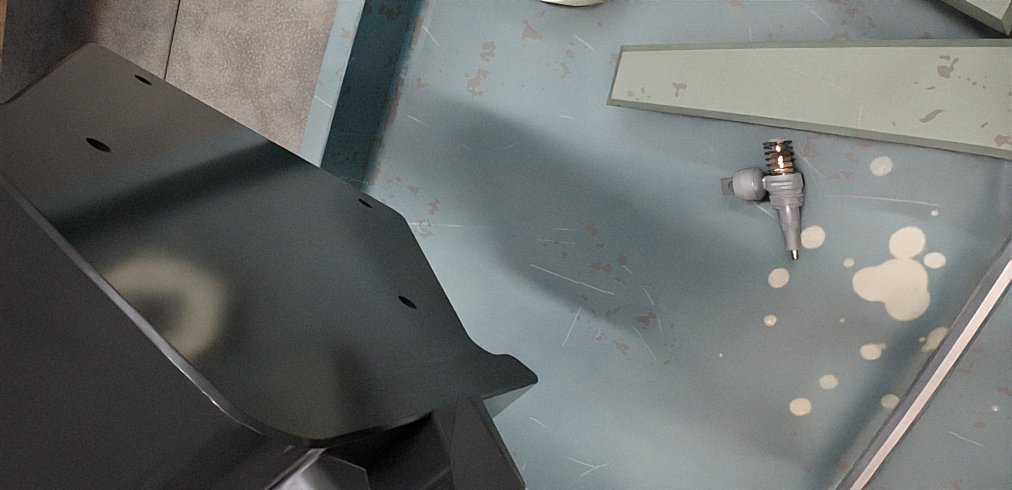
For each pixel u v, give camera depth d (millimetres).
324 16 1380
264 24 1451
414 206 351
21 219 100
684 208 292
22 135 118
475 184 333
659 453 323
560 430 343
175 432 92
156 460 92
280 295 129
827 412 285
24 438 98
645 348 314
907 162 251
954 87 207
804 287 278
